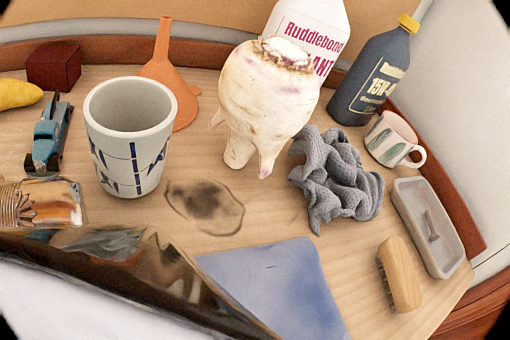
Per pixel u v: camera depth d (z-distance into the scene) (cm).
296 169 29.4
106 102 19.2
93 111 17.7
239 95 20.4
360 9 40.0
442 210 37.2
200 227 23.7
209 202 25.8
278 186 30.6
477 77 36.0
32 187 12.4
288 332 19.0
